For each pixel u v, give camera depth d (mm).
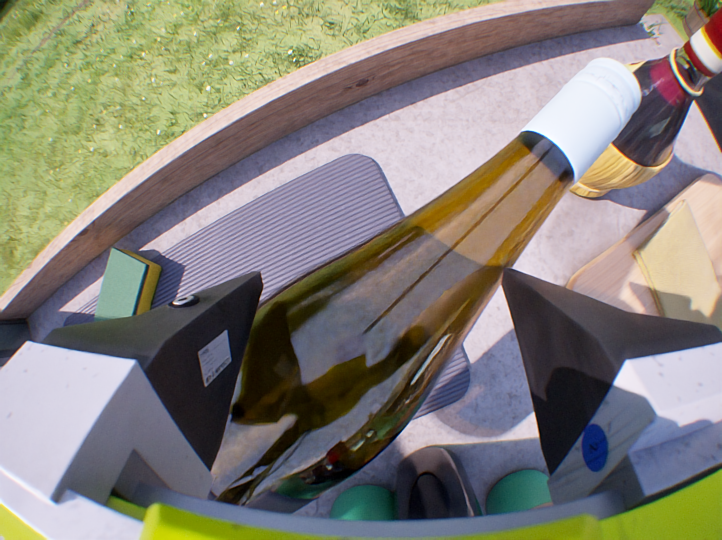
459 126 328
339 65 274
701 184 266
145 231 366
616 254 282
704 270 255
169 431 54
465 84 329
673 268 262
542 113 104
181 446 57
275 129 328
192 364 65
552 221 312
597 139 96
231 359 84
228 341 83
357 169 333
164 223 363
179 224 360
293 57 1636
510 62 324
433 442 315
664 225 264
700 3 1018
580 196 308
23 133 1986
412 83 336
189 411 62
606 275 283
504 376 310
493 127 324
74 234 303
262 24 1709
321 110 330
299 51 1649
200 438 64
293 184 341
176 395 58
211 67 1730
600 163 223
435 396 313
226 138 303
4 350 329
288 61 1642
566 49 316
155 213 364
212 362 73
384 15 1630
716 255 260
